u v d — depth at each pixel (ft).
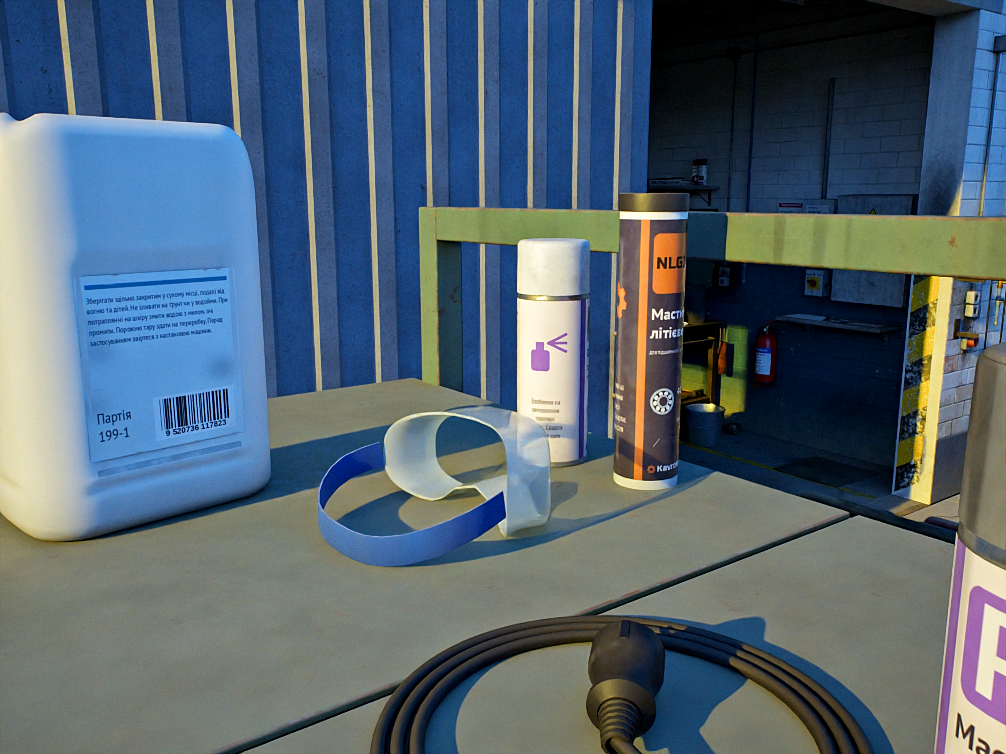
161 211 2.036
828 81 19.937
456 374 3.747
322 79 8.144
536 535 2.080
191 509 2.209
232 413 2.239
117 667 1.505
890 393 19.667
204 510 2.248
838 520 2.208
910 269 2.020
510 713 1.369
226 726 1.337
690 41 22.864
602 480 2.480
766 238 2.317
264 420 2.339
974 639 0.749
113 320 1.997
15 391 1.950
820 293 20.390
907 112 18.602
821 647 1.568
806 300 21.074
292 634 1.615
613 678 1.279
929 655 1.543
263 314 8.159
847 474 19.372
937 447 17.338
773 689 1.410
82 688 1.442
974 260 1.906
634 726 1.241
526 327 2.548
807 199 20.310
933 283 16.932
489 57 9.202
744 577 1.853
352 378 8.894
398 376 9.158
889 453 19.876
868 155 19.394
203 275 2.133
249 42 7.692
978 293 17.045
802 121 20.574
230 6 7.561
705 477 2.506
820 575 1.863
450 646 1.571
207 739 1.306
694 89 22.944
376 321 8.913
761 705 1.391
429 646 1.571
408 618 1.674
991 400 0.721
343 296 8.688
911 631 1.627
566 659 1.527
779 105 21.011
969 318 17.271
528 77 9.583
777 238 2.291
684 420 24.062
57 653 1.552
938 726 0.820
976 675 0.748
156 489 2.123
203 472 2.205
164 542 2.042
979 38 15.808
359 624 1.651
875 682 1.457
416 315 9.232
